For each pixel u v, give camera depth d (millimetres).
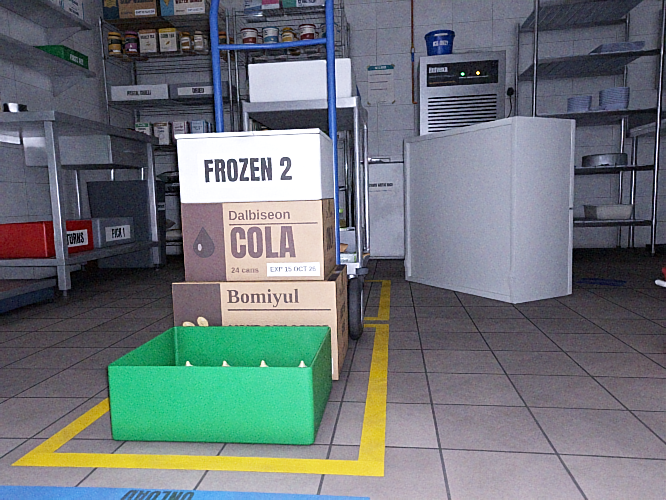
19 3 2952
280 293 1259
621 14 3737
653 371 1298
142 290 2695
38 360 1533
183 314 1296
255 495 796
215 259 1285
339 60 1921
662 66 3371
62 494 822
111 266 3660
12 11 3068
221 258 1283
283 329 1237
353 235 2294
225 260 1282
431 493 790
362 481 827
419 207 2658
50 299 2428
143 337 1750
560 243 2216
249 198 1250
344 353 1422
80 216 3517
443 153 2463
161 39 3824
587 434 971
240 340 1253
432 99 3707
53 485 851
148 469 887
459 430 995
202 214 1276
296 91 1953
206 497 796
